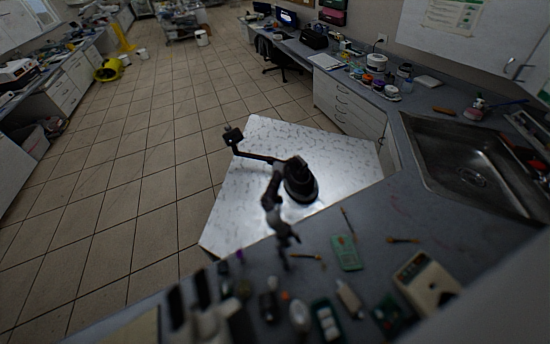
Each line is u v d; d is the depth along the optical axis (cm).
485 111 114.0
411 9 122.2
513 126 105.7
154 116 243.0
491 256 65.0
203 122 224.2
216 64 347.1
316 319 57.4
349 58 179.2
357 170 102.2
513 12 84.7
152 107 259.3
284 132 129.2
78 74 296.7
